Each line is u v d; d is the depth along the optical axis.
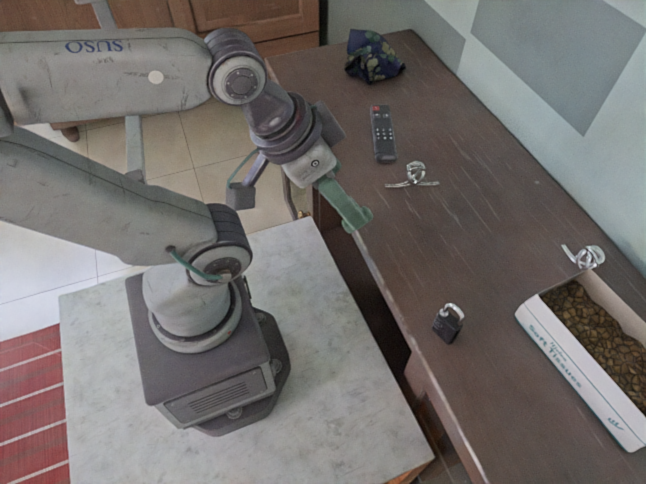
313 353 0.816
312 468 0.702
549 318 0.640
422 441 0.725
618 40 0.689
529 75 0.886
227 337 0.600
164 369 0.577
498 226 0.822
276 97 0.387
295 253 0.949
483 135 0.974
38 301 1.432
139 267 1.510
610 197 0.786
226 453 0.715
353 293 1.139
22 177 0.343
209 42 0.353
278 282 0.906
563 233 0.812
